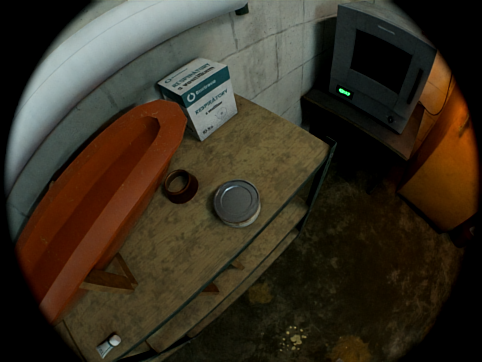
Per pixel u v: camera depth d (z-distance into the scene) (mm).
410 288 965
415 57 529
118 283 337
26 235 282
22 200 344
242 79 757
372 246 1170
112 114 475
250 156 534
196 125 531
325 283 1121
